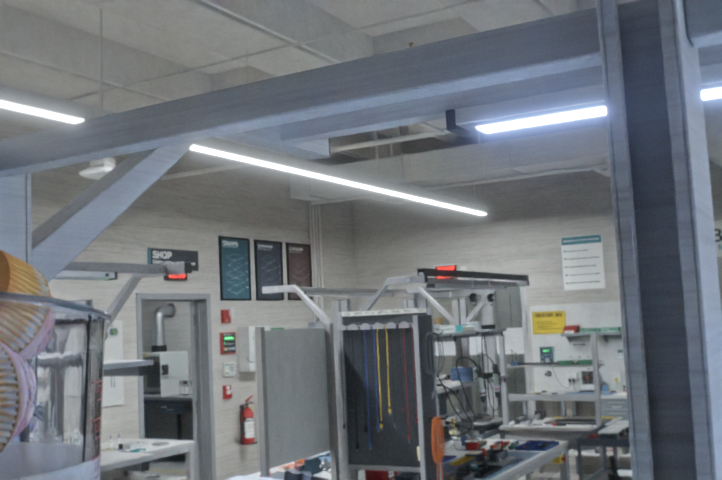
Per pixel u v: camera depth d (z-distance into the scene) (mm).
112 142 654
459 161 8802
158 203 7909
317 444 4679
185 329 12383
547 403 9650
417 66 526
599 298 9432
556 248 9711
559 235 9703
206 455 8264
